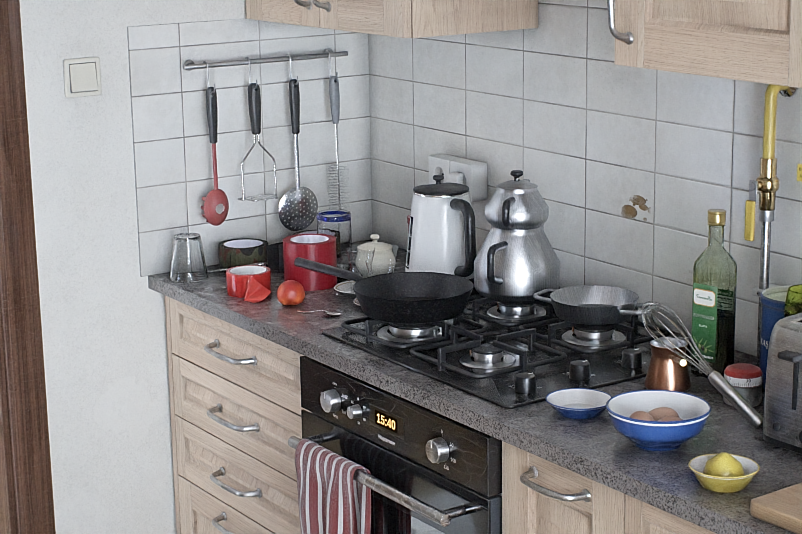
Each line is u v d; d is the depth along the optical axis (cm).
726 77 250.9
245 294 348.1
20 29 341.8
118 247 364.4
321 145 388.3
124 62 357.1
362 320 322.3
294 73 380.6
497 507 276.8
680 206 311.0
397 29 321.2
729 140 298.1
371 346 308.9
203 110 369.1
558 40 333.2
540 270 321.6
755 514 225.7
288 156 383.8
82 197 357.3
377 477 301.6
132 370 371.9
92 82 352.5
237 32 370.4
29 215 350.3
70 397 364.4
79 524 371.4
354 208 396.8
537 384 284.4
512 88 347.8
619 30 269.0
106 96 356.2
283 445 335.8
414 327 312.4
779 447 253.4
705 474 233.9
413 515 293.4
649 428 248.0
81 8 349.3
